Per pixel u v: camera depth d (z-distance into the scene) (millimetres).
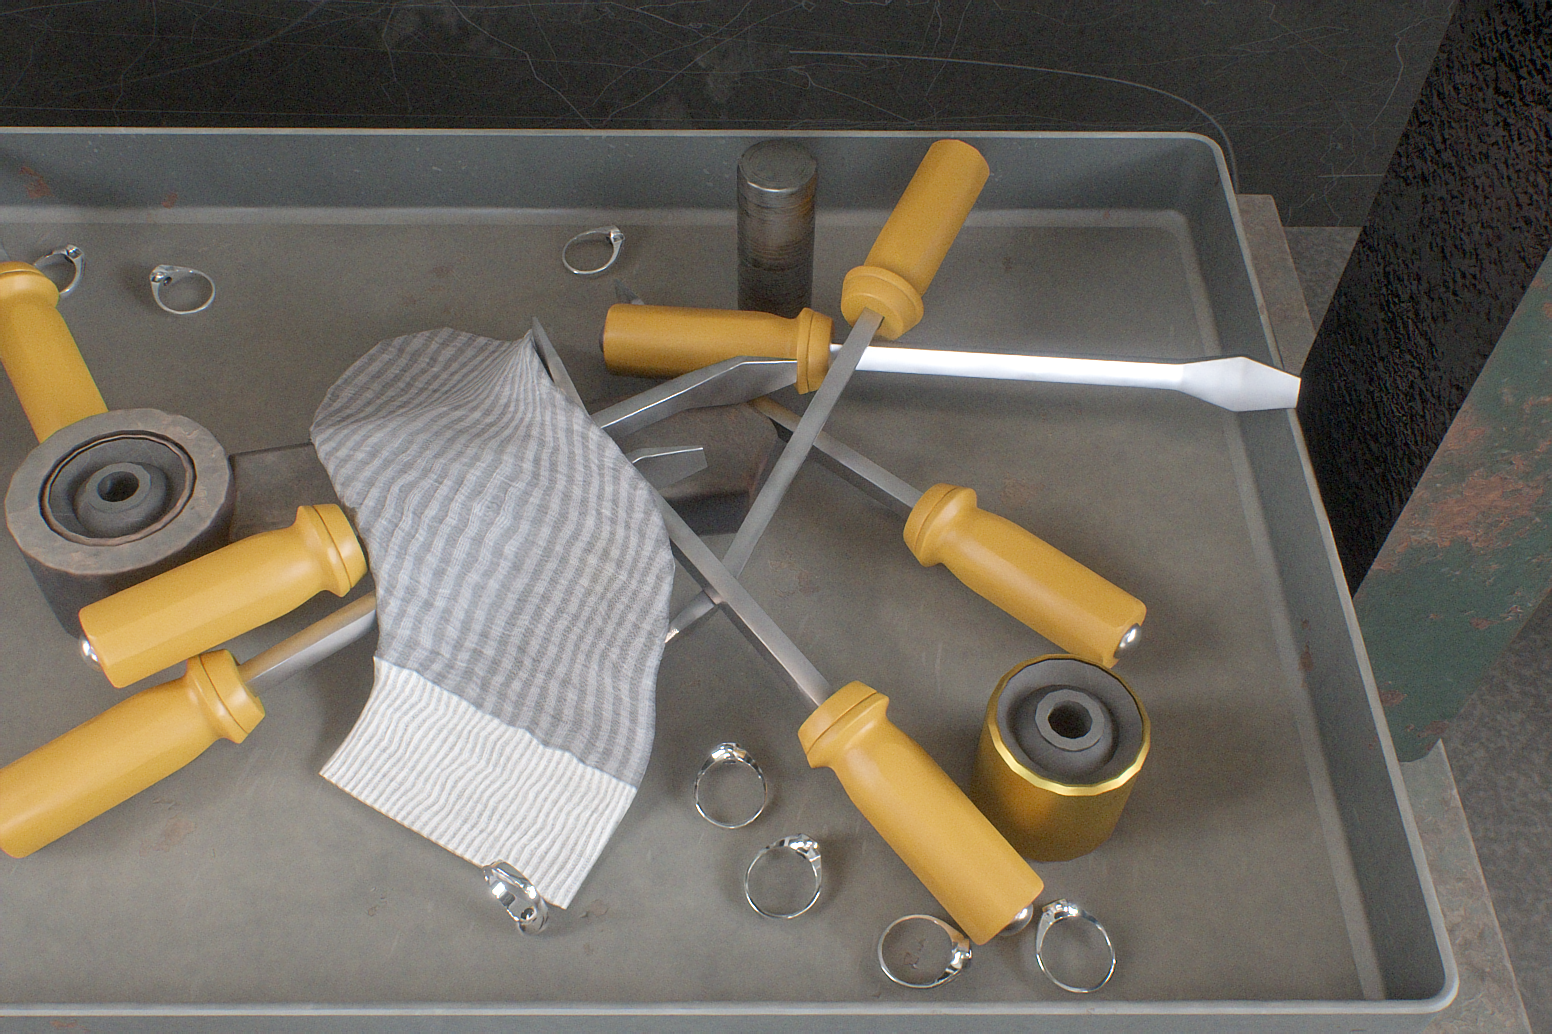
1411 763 514
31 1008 329
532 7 649
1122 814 399
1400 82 682
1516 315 344
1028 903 362
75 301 510
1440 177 380
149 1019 331
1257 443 463
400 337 496
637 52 667
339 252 525
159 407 481
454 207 534
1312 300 718
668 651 403
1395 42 665
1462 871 490
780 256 461
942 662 427
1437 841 496
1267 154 714
